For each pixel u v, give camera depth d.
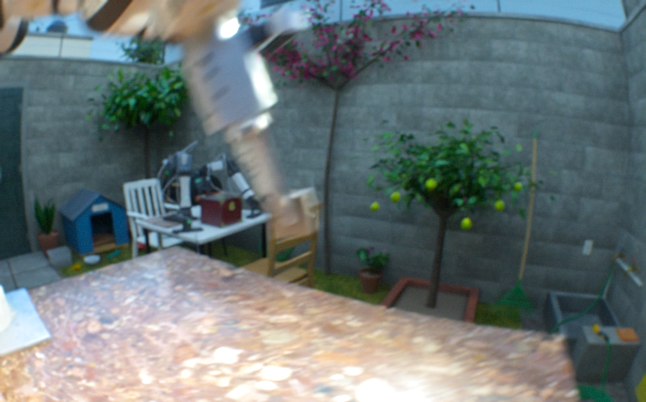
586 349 1.217
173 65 4.073
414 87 2.543
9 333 0.402
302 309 0.748
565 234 2.044
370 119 2.780
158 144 4.422
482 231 2.412
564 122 1.953
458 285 2.545
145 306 0.686
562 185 2.026
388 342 0.610
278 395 0.451
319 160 3.088
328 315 0.723
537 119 2.070
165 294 0.762
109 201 3.247
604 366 1.138
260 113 3.373
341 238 3.077
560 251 2.076
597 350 1.175
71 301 0.631
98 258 2.934
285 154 3.275
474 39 2.218
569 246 2.031
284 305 0.764
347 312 0.738
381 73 2.667
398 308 2.315
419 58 2.480
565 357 0.463
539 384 0.410
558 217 2.068
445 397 0.432
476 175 1.845
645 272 1.208
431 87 2.472
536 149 2.109
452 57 2.340
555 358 0.470
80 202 3.086
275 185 0.325
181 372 0.477
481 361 0.515
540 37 1.927
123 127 3.926
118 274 0.839
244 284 0.869
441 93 2.438
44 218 2.757
